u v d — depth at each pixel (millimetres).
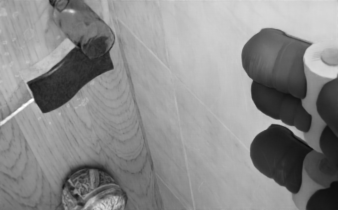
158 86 873
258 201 800
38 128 899
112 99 961
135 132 1054
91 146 1004
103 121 982
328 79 130
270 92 153
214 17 608
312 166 156
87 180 985
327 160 157
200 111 790
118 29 870
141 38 820
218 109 735
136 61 892
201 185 975
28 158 927
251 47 140
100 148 1022
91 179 987
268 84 141
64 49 808
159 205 1269
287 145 160
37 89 806
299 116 150
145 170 1150
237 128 720
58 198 1039
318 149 153
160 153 1071
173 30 713
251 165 749
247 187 804
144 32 798
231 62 633
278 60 137
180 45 721
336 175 155
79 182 984
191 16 651
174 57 759
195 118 821
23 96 839
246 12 549
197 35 665
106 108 966
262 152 161
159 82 860
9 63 787
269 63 138
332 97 128
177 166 1028
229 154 791
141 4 751
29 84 792
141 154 1108
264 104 154
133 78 952
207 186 951
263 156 161
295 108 151
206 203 1010
